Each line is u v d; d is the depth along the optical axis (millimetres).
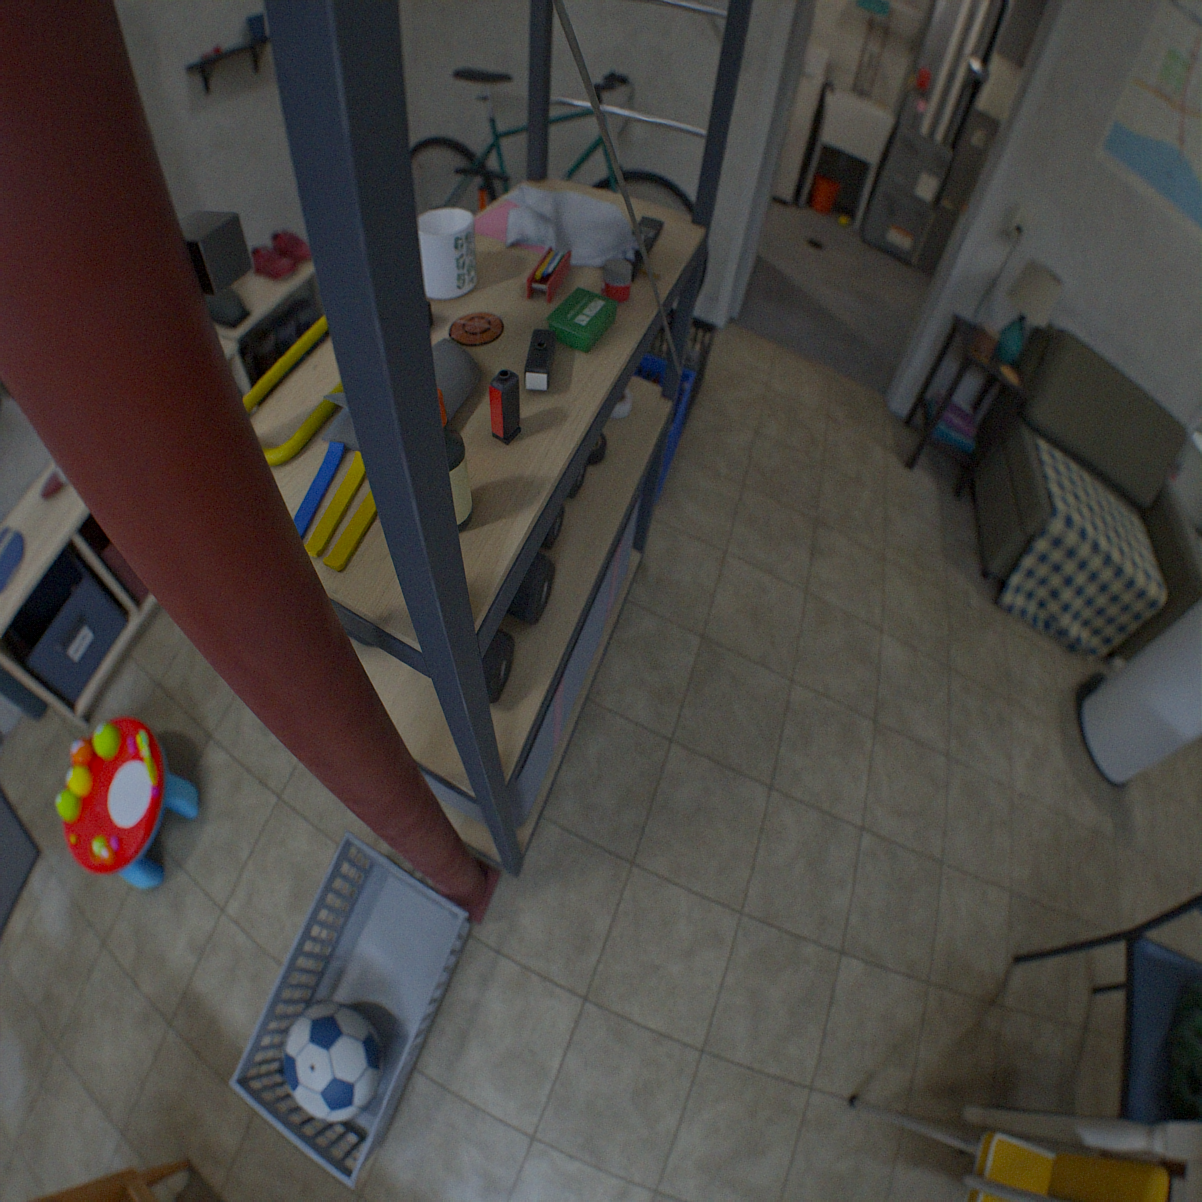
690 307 993
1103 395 1393
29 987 791
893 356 2540
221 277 175
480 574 448
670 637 1534
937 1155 863
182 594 205
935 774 1382
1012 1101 909
